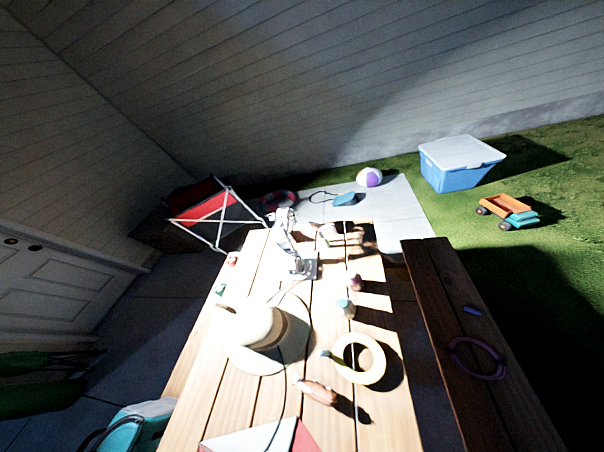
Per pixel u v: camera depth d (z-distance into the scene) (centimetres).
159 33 170.1
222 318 81.9
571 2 138.9
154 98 218.6
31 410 127.9
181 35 170.3
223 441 53.7
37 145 168.7
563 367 88.5
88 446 122.5
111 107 226.8
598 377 83.7
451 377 68.8
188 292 192.6
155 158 266.8
